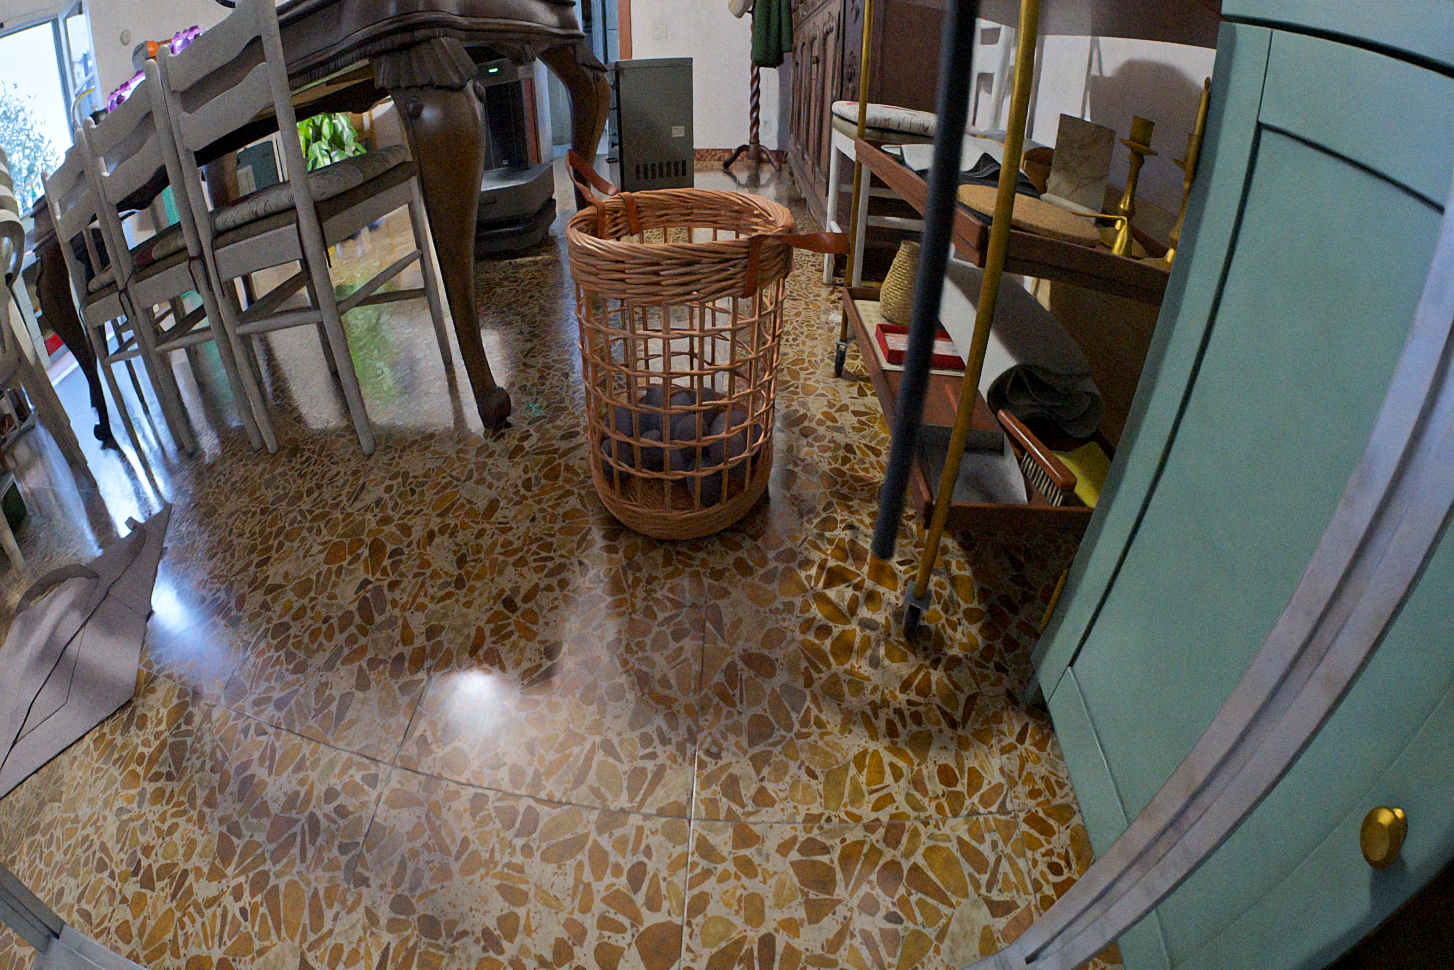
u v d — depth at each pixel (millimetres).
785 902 469
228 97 598
